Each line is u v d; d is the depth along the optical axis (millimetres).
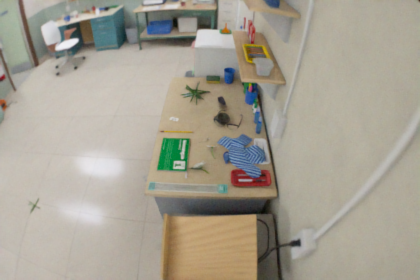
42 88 2923
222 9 3250
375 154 361
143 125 2336
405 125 270
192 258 707
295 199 799
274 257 867
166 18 3769
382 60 317
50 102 2647
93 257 1386
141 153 2085
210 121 1307
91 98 2669
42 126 2315
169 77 2966
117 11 3295
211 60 1537
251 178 1049
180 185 1020
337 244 462
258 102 1441
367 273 311
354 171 436
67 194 1731
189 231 759
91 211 1649
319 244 559
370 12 317
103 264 1361
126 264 1386
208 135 1233
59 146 2106
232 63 1551
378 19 298
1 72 2334
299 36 746
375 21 309
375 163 359
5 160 1914
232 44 1502
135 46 3723
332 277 443
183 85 1548
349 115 464
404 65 255
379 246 301
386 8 261
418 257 186
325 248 519
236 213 1165
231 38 1582
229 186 1023
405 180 264
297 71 784
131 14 3654
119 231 1560
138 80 2924
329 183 553
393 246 260
